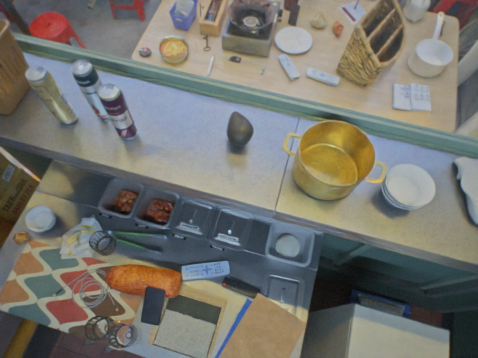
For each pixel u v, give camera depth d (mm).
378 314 930
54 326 970
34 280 1023
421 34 1622
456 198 636
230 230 1066
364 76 1427
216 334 962
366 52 1341
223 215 1106
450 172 658
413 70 1517
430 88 1488
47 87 593
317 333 1236
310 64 1543
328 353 1050
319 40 1604
